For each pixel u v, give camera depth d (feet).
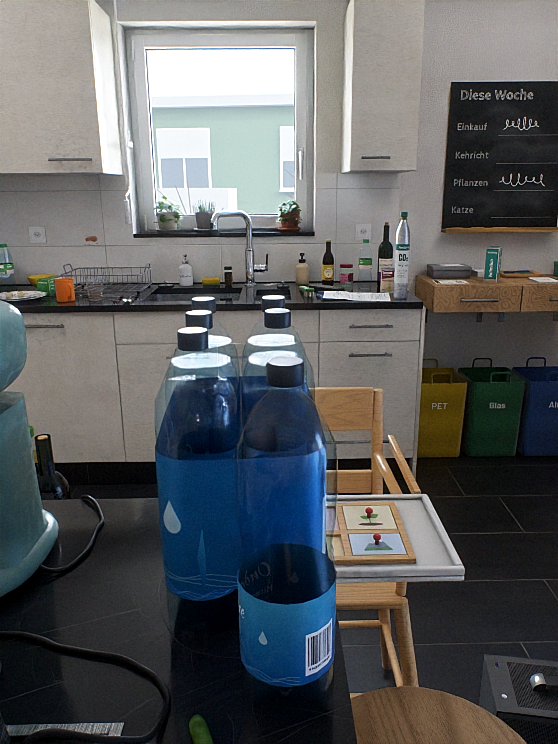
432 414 10.055
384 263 9.574
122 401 8.824
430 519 3.678
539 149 9.755
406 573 3.123
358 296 8.851
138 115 9.923
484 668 4.815
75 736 1.543
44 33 8.141
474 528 8.145
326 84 9.467
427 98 9.552
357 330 8.586
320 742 1.706
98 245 10.077
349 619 6.437
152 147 10.135
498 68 9.447
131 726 1.762
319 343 8.631
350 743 1.702
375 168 8.715
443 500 8.886
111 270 10.199
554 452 10.311
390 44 8.258
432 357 10.772
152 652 2.045
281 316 2.217
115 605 2.279
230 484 1.951
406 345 8.662
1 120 8.440
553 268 10.358
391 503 3.805
